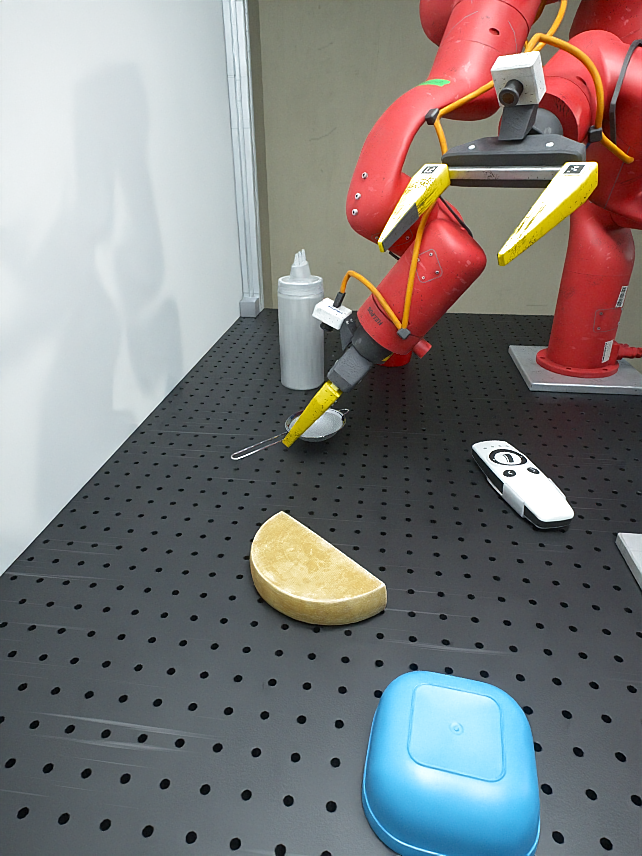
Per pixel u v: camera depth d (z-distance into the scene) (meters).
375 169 0.542
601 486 0.601
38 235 0.510
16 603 0.454
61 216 0.544
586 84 0.478
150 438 0.712
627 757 0.334
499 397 0.818
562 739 0.345
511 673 0.388
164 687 0.381
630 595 0.455
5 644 0.416
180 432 0.726
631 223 0.735
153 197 0.752
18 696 0.376
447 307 0.564
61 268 0.549
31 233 0.500
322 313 0.614
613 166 0.536
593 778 0.323
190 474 0.632
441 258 0.524
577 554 0.501
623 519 0.547
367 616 0.429
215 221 1.023
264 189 2.076
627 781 0.322
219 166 1.030
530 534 0.528
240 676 0.390
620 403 0.794
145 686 0.382
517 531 0.532
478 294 2.240
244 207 1.164
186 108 0.854
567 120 0.473
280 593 0.427
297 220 2.175
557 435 0.708
